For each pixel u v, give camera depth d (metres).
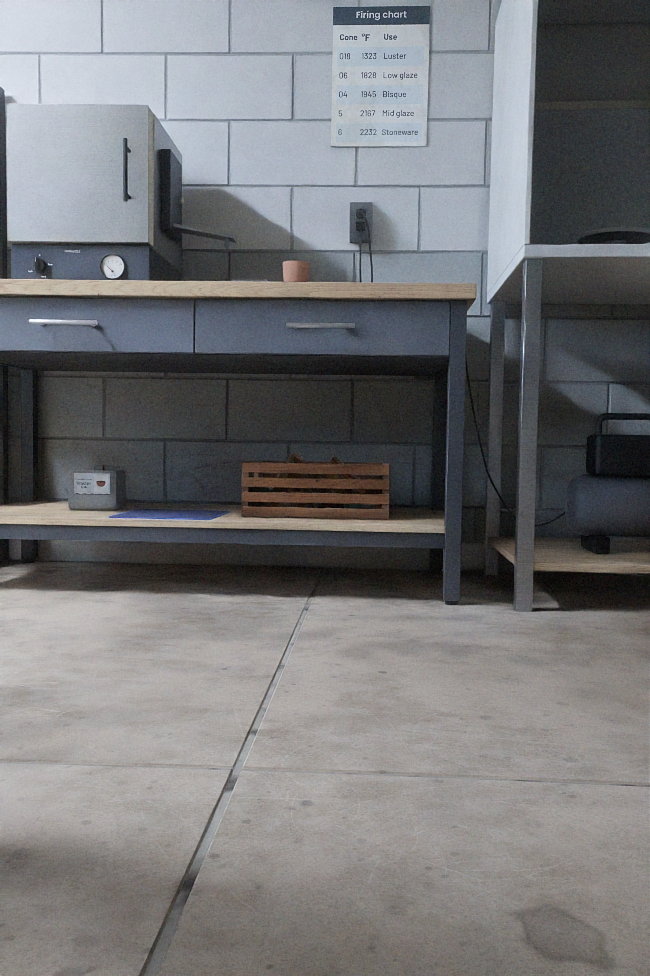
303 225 2.743
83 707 1.293
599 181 2.584
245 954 0.679
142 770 1.050
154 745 1.136
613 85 2.627
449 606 2.149
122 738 1.161
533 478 2.076
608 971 0.668
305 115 2.725
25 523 2.212
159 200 2.415
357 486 2.306
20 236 2.324
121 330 2.168
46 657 1.585
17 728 1.196
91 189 2.307
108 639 1.734
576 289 2.438
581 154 2.583
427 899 0.765
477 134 2.700
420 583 2.499
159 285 2.136
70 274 2.338
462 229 2.717
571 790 1.012
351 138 2.716
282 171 2.738
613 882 0.802
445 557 2.154
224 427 2.790
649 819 0.939
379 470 2.300
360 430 2.767
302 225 2.743
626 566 2.085
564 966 0.672
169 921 0.728
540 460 2.742
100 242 2.320
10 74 2.768
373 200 2.727
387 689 1.411
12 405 2.823
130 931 0.709
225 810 0.941
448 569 2.155
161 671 1.499
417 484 2.766
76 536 2.213
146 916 0.731
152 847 0.853
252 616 1.984
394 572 2.706
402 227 2.727
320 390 2.767
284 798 0.973
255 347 2.153
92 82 2.755
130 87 2.750
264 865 0.820
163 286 2.136
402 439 2.761
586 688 1.440
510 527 2.757
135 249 2.325
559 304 2.713
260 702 1.329
